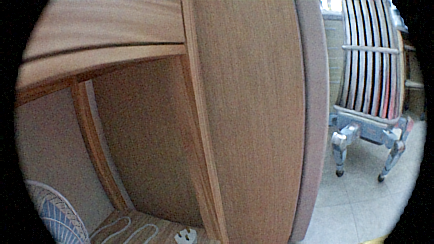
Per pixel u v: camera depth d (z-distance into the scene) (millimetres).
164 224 443
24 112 246
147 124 439
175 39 226
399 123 665
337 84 1169
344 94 827
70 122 403
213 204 340
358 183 677
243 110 358
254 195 415
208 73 355
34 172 259
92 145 423
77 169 411
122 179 558
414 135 831
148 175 501
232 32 317
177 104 291
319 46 297
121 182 585
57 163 344
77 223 357
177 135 422
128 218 453
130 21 145
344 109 838
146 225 431
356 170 773
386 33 490
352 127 720
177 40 230
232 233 487
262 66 322
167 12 203
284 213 410
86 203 416
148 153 470
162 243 375
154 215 573
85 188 427
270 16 287
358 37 656
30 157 255
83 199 409
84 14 94
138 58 166
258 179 398
